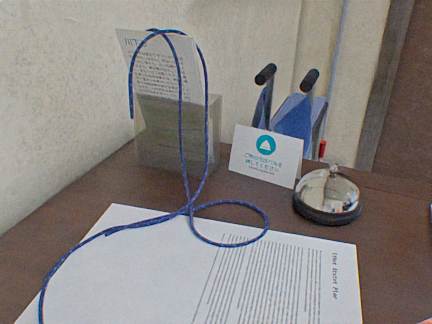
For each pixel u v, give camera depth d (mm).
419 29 1878
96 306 370
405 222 495
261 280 404
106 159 609
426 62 1930
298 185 512
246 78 1303
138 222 472
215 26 966
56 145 536
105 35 584
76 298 377
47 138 518
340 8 1855
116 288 389
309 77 950
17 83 455
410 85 2003
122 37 478
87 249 436
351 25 1871
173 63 480
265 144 557
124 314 363
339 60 1962
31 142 493
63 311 364
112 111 640
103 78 601
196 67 472
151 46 472
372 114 2011
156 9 700
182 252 436
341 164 2183
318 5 1884
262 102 1045
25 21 447
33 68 472
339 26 1853
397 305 382
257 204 519
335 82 2018
